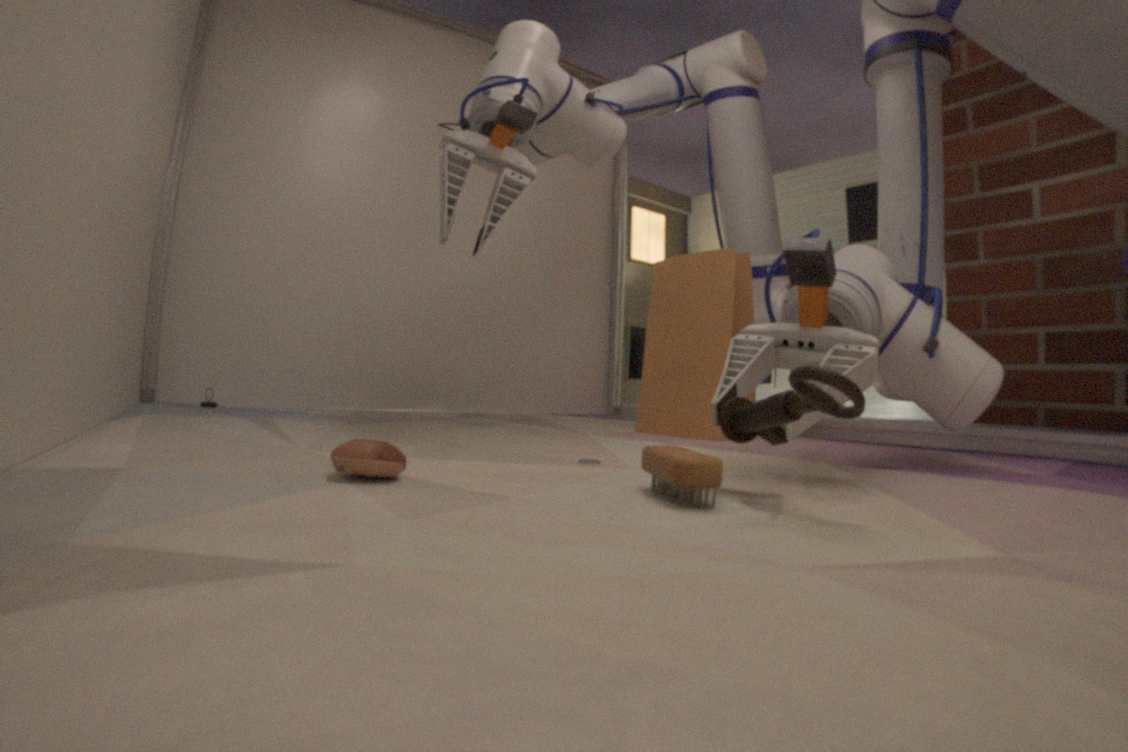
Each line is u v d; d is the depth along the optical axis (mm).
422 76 1384
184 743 92
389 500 350
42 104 316
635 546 275
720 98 1141
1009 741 103
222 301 1118
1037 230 909
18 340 309
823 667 140
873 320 530
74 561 172
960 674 129
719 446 819
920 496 402
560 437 876
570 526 313
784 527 315
